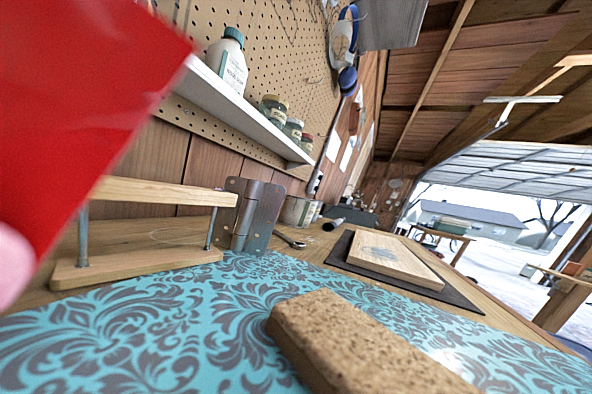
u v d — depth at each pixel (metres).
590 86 1.947
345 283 0.227
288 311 0.118
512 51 1.269
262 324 0.132
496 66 1.407
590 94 2.015
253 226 0.251
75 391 0.075
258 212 0.246
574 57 1.065
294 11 0.422
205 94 0.265
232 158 0.470
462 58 1.397
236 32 0.266
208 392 0.084
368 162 3.821
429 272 0.295
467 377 0.122
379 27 0.763
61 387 0.075
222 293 0.158
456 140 2.630
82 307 0.116
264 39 0.381
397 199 4.263
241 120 0.345
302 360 0.097
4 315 0.102
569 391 0.127
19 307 0.109
